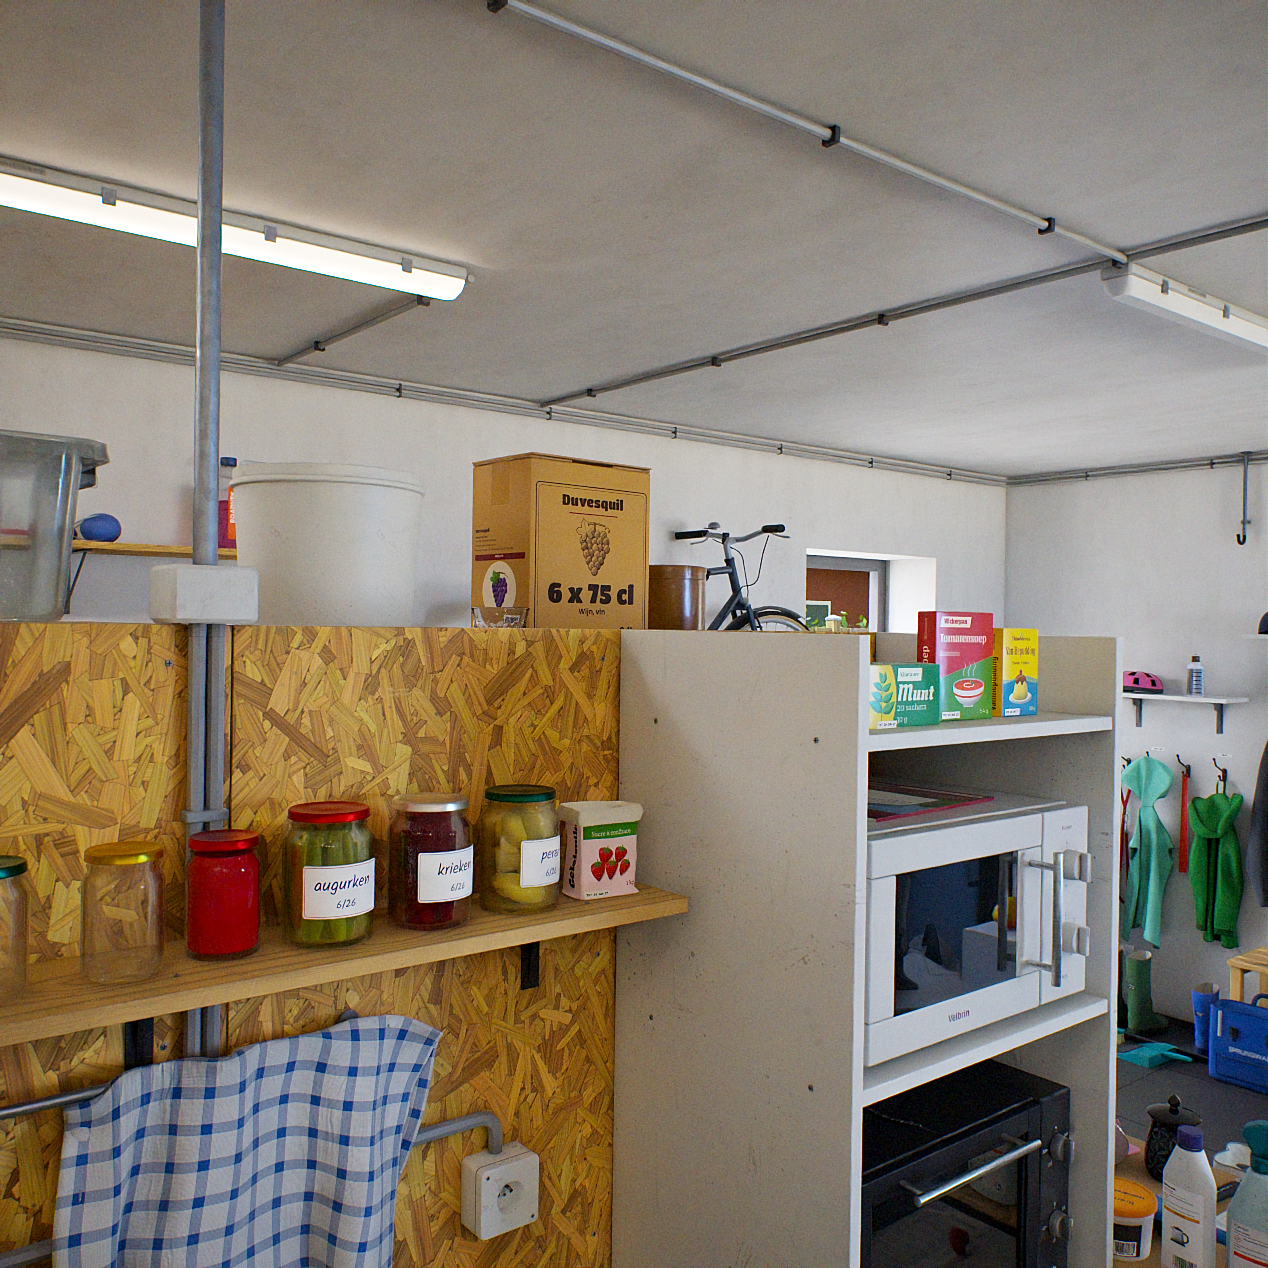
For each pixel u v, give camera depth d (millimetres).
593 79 1645
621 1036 1534
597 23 1491
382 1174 1267
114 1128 1095
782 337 3104
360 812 1175
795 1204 1282
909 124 1777
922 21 1474
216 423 1190
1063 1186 1556
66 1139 1083
